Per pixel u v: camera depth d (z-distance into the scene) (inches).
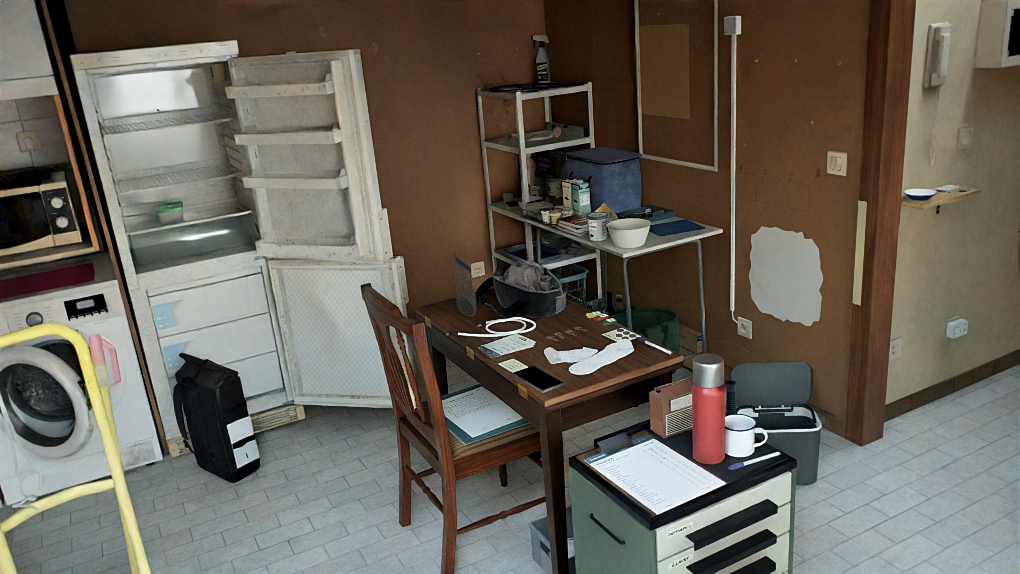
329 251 125.92
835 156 117.58
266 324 142.77
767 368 119.48
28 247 125.53
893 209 114.76
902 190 120.00
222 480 132.24
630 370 90.09
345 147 120.78
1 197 122.17
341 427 146.10
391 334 136.56
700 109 141.05
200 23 146.59
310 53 120.46
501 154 182.07
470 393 113.29
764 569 79.69
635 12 149.70
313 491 126.82
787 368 119.16
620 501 76.17
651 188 158.50
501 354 97.06
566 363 93.27
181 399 128.25
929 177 122.19
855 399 124.45
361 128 121.27
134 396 133.95
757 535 79.48
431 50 168.27
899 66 107.91
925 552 101.63
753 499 78.27
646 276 166.72
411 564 107.90
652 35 147.84
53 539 120.40
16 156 138.40
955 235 128.92
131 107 140.37
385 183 170.87
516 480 124.92
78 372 144.23
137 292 130.80
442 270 182.44
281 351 144.75
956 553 100.98
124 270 129.09
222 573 109.46
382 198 171.40
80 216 145.32
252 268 139.12
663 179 154.55
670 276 159.54
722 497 76.05
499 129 180.26
